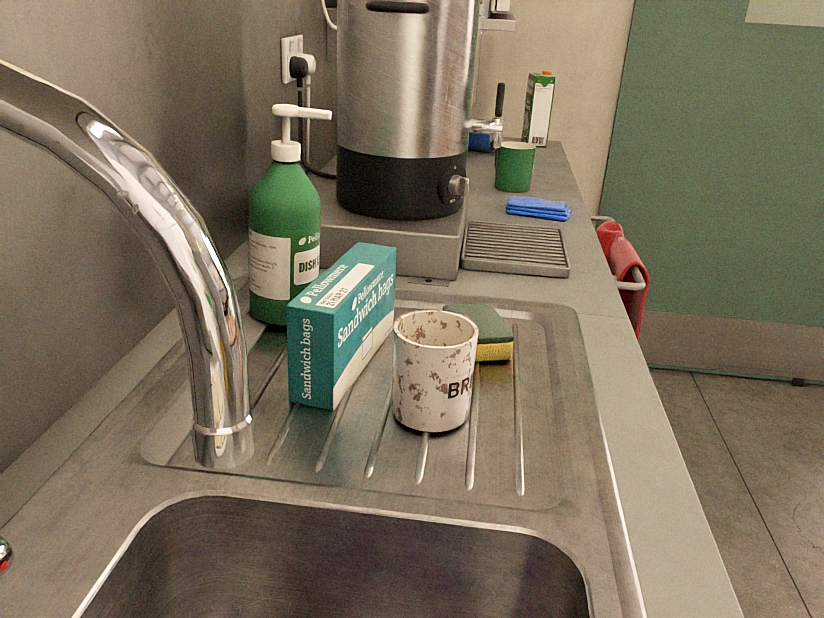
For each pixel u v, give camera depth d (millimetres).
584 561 519
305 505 562
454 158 1029
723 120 2251
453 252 993
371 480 600
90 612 466
